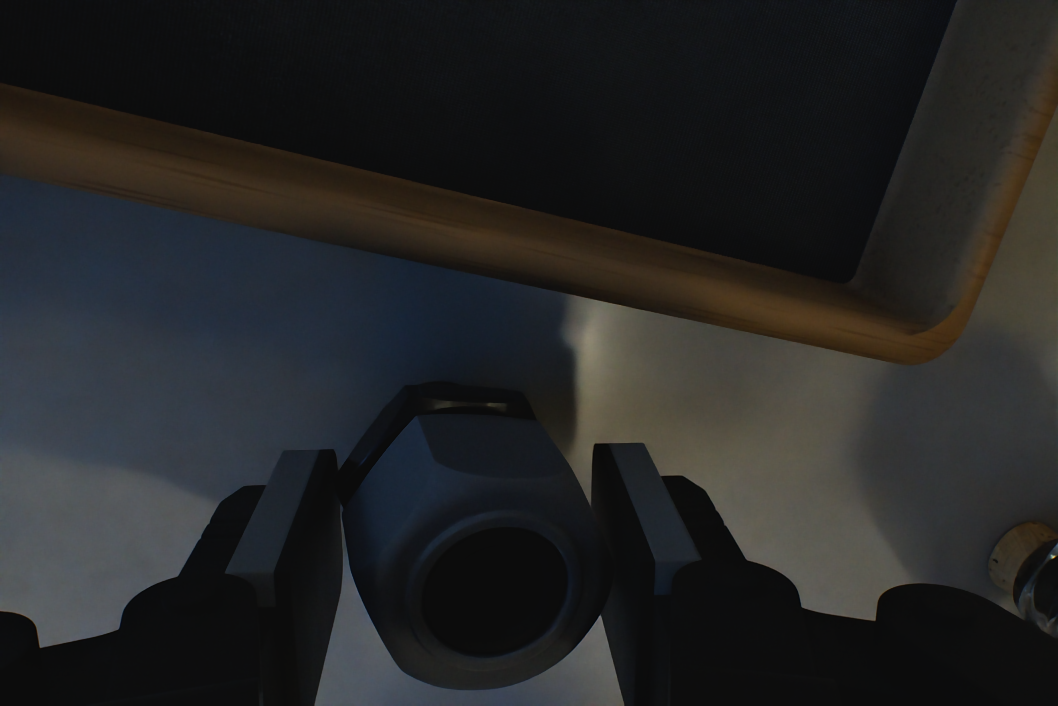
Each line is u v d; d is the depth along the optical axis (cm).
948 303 12.9
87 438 13.4
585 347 14.8
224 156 10.8
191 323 13.2
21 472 13.3
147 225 12.6
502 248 11.0
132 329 13.0
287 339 13.6
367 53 11.9
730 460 16.2
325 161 12.1
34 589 13.9
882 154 14.1
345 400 14.1
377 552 10.5
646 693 10.3
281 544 10.2
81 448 13.4
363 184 11.6
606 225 13.4
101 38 11.1
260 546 10.2
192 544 14.3
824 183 14.0
